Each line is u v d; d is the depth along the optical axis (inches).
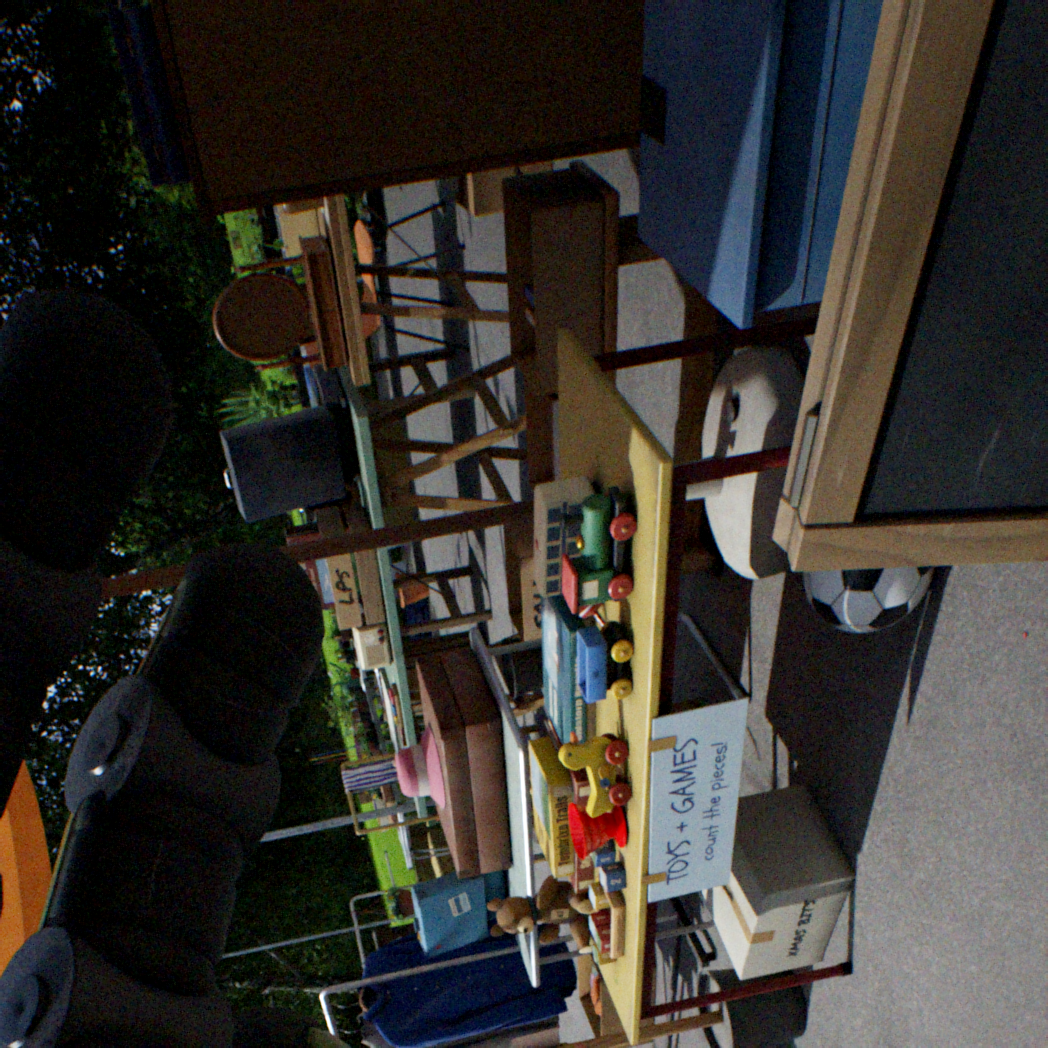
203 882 3.73
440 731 110.98
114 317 3.24
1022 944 73.58
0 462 3.18
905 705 81.60
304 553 89.81
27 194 317.59
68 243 334.40
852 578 71.24
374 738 355.31
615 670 73.55
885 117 21.21
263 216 286.04
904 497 27.61
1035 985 73.14
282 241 276.41
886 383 24.99
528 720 234.71
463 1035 141.91
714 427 93.59
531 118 78.40
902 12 20.09
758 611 104.09
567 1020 272.44
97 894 3.57
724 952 137.18
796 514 28.70
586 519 65.54
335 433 154.28
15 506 3.22
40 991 3.48
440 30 73.72
